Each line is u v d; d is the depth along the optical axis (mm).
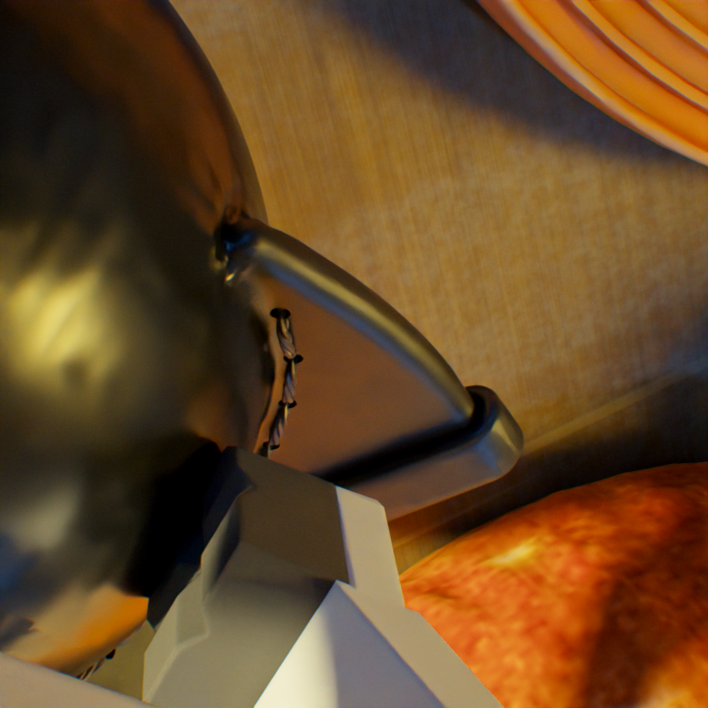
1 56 98
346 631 104
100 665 143
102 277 101
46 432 100
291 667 107
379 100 197
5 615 106
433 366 132
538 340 226
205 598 106
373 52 194
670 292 234
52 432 100
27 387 98
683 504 215
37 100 99
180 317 109
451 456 142
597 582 202
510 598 203
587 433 238
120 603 117
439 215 209
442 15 196
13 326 96
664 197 225
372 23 192
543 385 230
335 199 200
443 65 199
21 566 104
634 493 221
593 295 227
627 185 221
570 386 233
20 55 99
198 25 182
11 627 107
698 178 227
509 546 216
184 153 111
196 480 117
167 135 109
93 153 102
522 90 206
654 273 231
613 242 225
